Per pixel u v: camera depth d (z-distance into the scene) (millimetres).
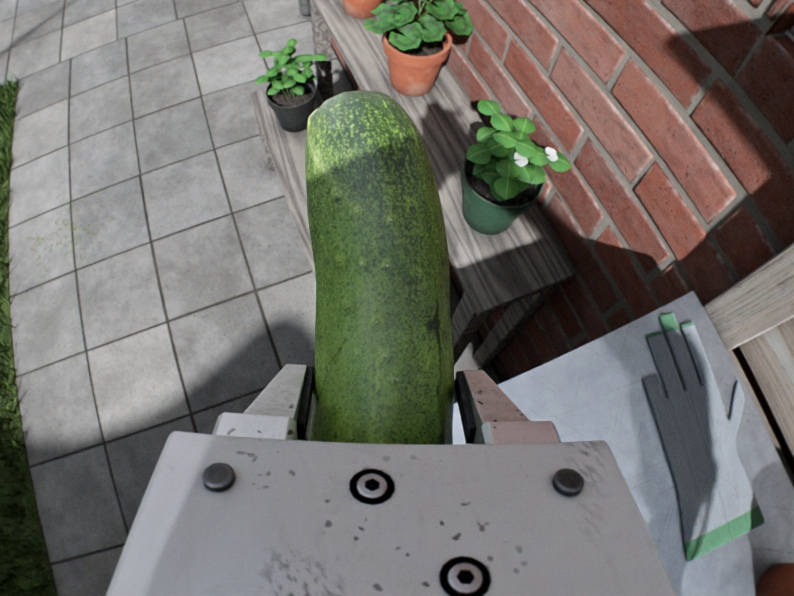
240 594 63
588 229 749
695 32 427
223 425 108
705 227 518
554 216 830
